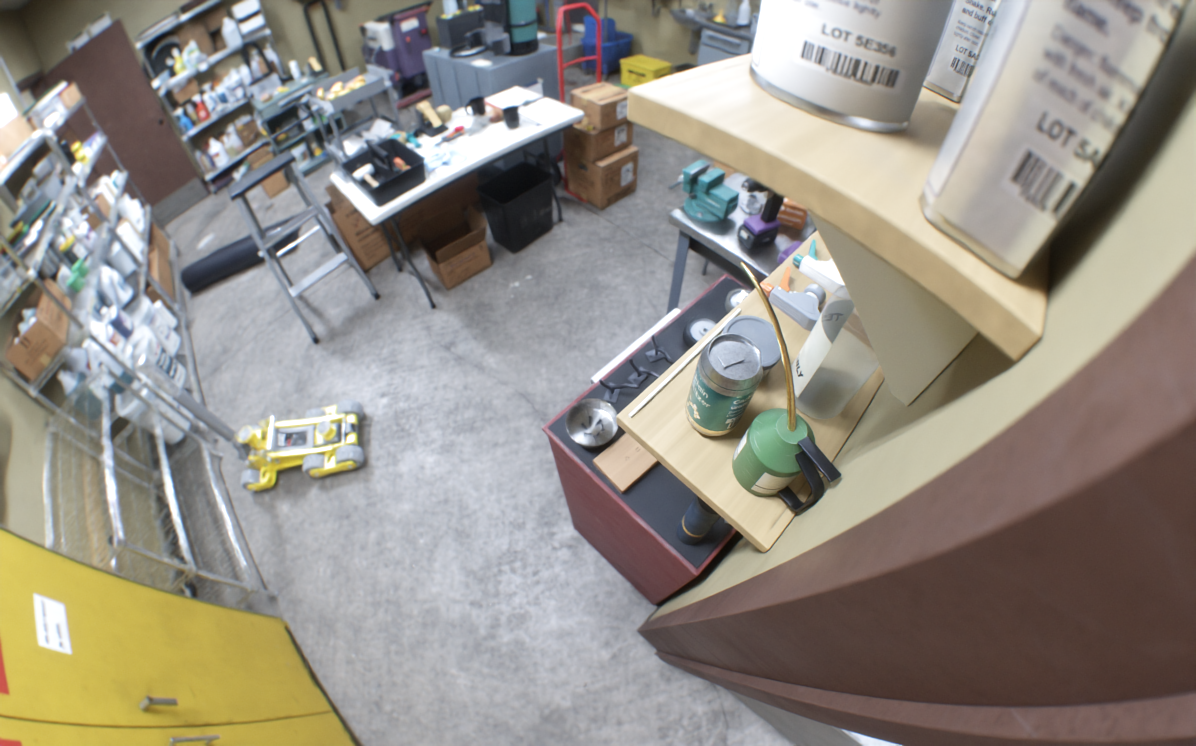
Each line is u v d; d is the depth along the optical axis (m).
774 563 0.359
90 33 1.400
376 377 2.067
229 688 0.806
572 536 1.684
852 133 0.194
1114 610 0.062
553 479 1.810
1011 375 0.140
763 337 0.524
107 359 1.165
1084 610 0.071
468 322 2.251
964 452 0.145
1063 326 0.111
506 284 2.395
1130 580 0.056
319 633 1.405
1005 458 0.107
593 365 2.112
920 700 0.178
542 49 2.331
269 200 3.036
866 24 0.150
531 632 1.479
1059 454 0.078
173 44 2.138
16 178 0.915
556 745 1.252
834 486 0.373
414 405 1.986
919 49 0.155
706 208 1.342
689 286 2.394
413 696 1.315
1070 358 0.096
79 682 0.346
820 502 0.380
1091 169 0.087
